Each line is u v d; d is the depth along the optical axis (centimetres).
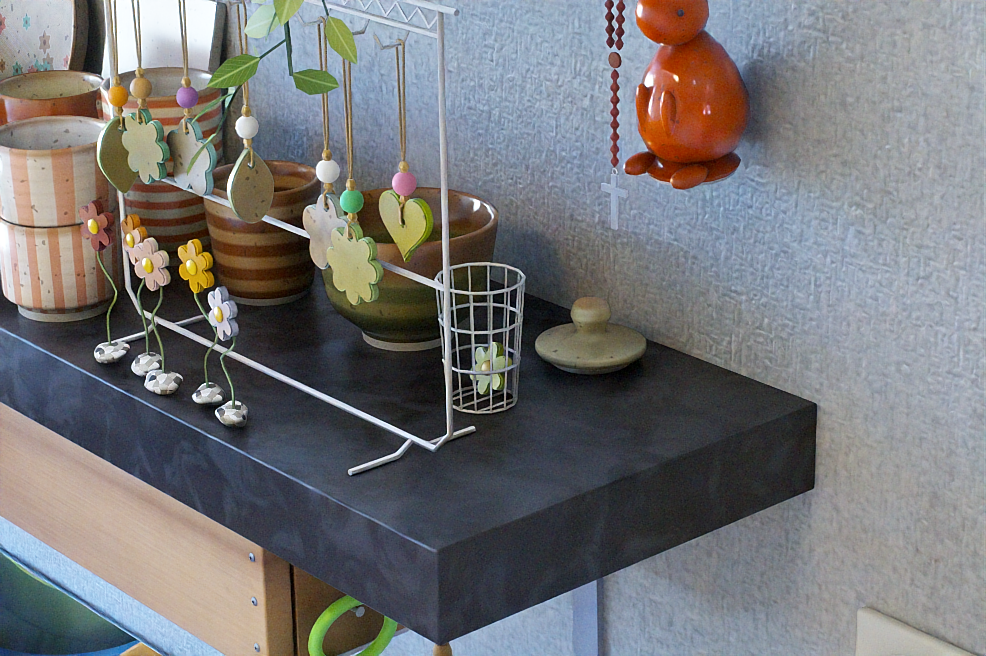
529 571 118.2
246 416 127.4
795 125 125.7
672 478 123.3
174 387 131.5
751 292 131.2
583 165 139.1
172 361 136.3
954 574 125.0
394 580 116.9
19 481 148.1
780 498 129.4
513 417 128.2
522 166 143.3
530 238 144.4
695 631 141.7
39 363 139.1
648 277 137.2
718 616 139.8
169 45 166.2
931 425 123.7
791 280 128.7
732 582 138.2
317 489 120.3
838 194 124.6
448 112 147.3
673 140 124.4
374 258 120.2
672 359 135.5
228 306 124.1
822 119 124.2
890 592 128.8
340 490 120.1
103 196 140.7
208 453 127.3
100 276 141.7
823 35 122.7
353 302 121.9
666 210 134.7
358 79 153.4
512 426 127.1
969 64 116.1
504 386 129.3
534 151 142.1
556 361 133.1
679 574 141.6
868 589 130.0
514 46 141.2
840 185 124.4
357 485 120.6
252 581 130.0
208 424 128.0
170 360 136.5
